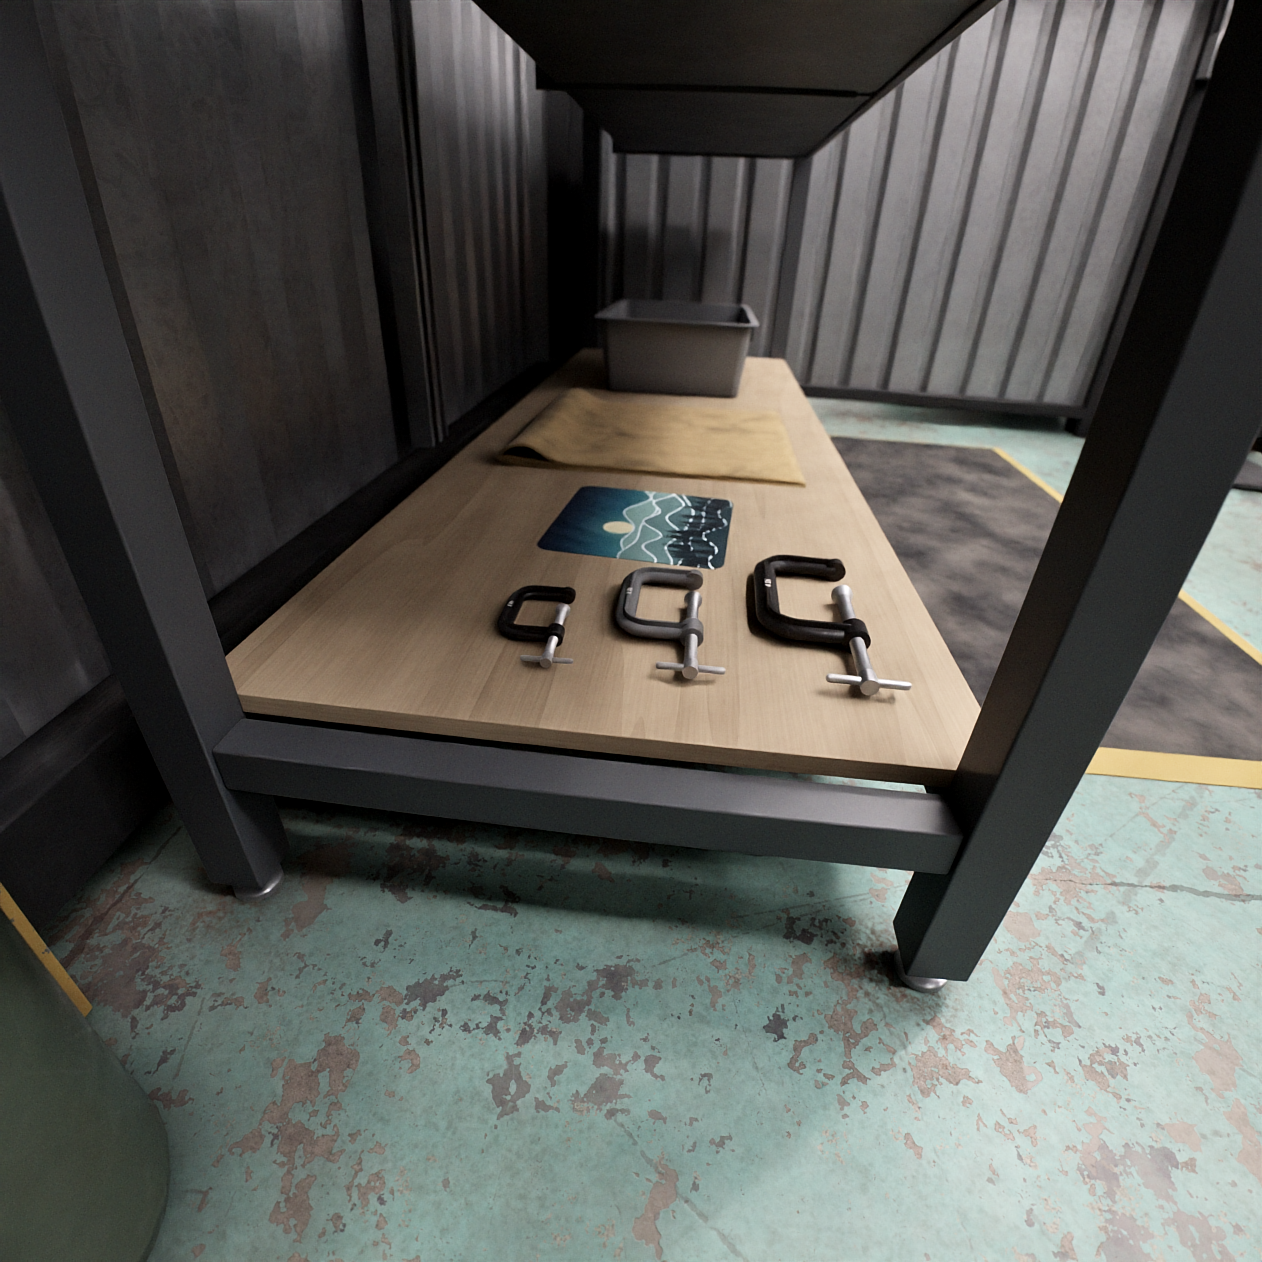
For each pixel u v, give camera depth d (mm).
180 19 595
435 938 553
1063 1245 380
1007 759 389
